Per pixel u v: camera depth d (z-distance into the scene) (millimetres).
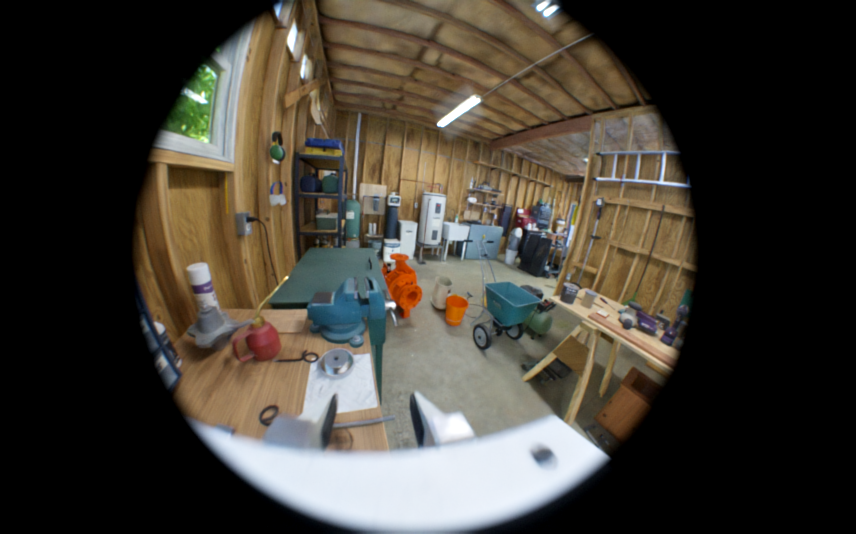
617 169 1799
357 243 3568
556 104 2045
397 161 3804
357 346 490
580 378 846
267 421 249
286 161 1297
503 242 5489
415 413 68
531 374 1206
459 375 1335
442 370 1375
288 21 664
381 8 1027
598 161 1982
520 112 2575
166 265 334
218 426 194
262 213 1038
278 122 1118
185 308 385
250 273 816
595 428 788
